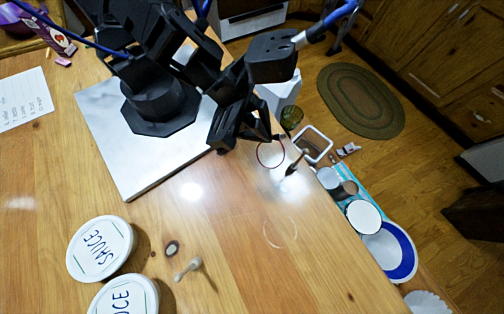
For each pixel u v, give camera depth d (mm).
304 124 812
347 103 1430
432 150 1274
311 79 1543
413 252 540
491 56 974
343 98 1451
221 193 378
